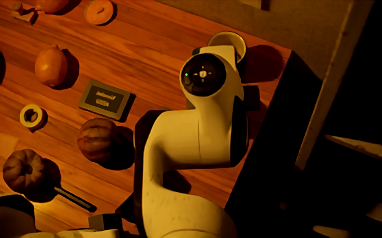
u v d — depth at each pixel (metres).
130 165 1.199
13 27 1.338
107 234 0.873
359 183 1.048
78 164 1.208
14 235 0.877
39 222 1.171
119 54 1.289
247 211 1.925
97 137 1.129
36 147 1.229
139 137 0.863
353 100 0.747
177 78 1.258
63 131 1.236
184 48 1.281
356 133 0.731
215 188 1.169
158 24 1.307
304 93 1.457
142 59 1.280
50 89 1.273
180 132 0.859
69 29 1.322
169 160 0.870
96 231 0.885
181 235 0.645
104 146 1.131
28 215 0.912
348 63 0.529
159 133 0.863
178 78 1.258
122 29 1.310
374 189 1.042
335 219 1.382
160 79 1.260
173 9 1.318
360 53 0.769
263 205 1.928
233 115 0.855
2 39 1.329
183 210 0.684
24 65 1.300
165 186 1.178
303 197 1.407
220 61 0.838
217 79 0.825
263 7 1.150
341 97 0.750
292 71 1.369
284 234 1.752
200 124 0.849
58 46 1.309
